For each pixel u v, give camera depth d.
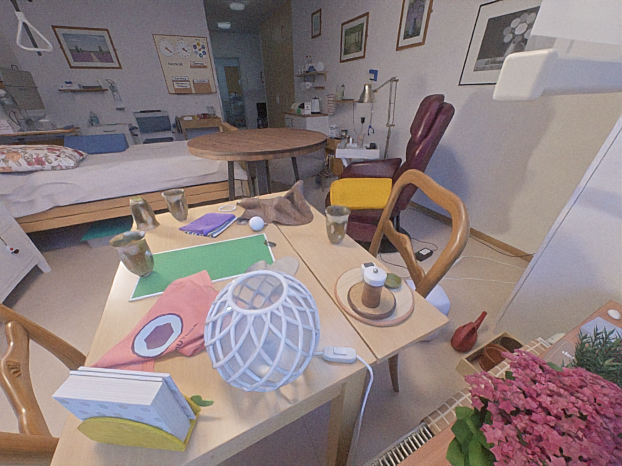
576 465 0.218
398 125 2.637
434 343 1.252
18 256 1.580
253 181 2.903
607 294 0.867
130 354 0.433
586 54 1.337
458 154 2.117
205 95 4.074
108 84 3.445
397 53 2.430
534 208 1.717
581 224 0.884
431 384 1.078
